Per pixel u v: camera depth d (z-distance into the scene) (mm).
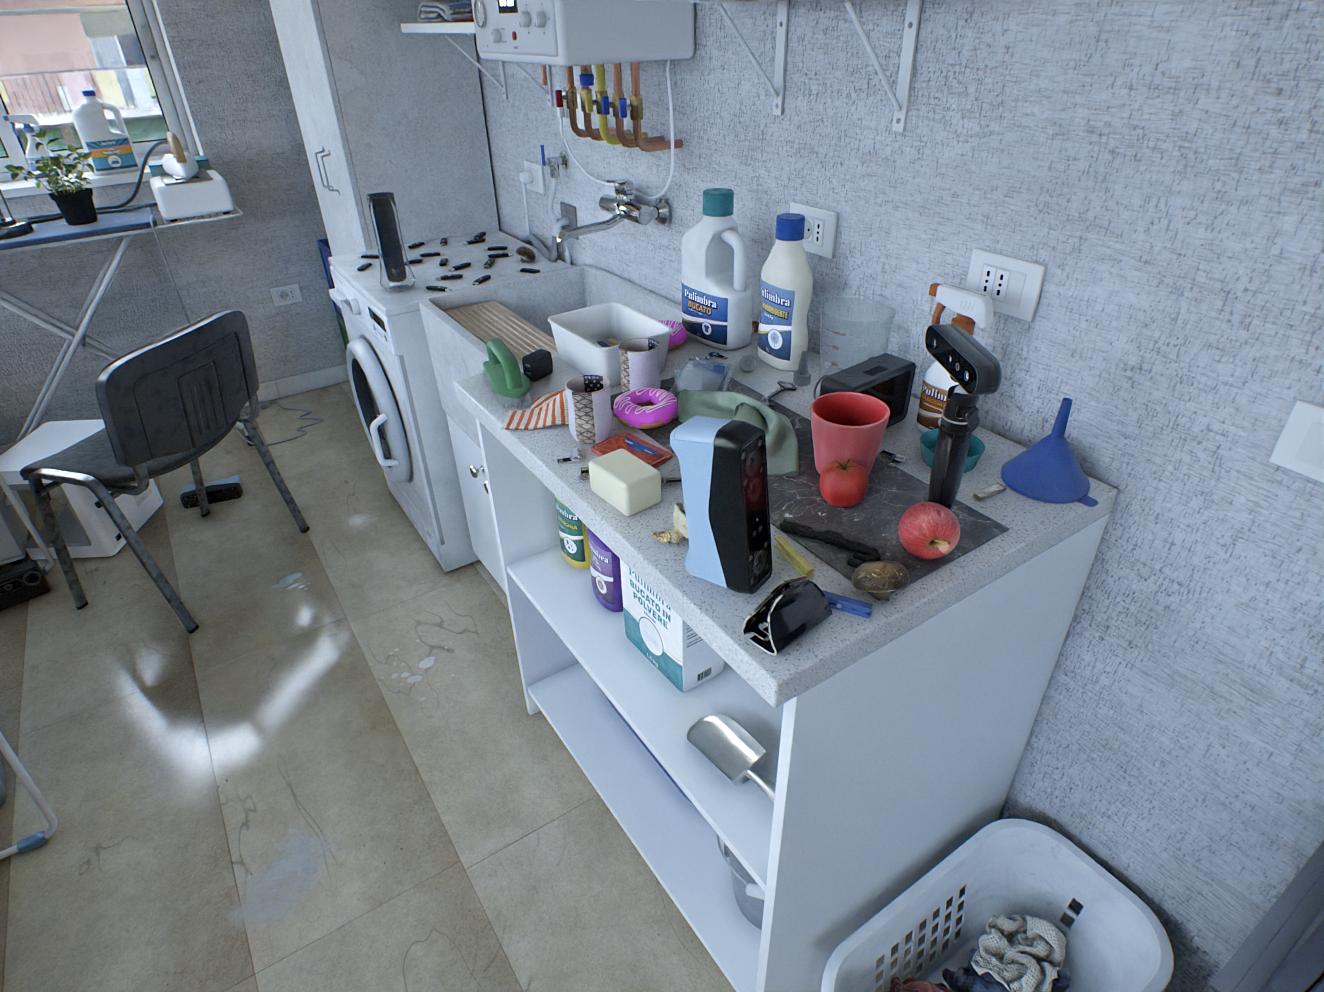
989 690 1093
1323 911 666
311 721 1862
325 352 3485
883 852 1151
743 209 1512
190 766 1753
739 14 1350
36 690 1959
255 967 1375
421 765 1748
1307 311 799
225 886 1507
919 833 1208
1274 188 789
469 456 1987
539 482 1565
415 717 1868
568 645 1419
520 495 1552
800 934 1109
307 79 2303
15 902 1479
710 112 1501
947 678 984
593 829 1604
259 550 2465
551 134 2074
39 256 2751
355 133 2201
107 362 3021
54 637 2130
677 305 1785
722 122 1481
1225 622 977
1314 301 791
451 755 1771
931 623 882
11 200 2637
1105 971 1231
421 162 2338
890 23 1105
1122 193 917
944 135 1092
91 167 2515
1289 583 898
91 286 2880
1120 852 1236
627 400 1201
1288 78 749
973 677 1034
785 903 1020
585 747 1662
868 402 1061
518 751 1777
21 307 2787
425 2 2029
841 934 1218
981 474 1068
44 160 2429
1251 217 815
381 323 1932
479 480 1980
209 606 2234
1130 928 1192
